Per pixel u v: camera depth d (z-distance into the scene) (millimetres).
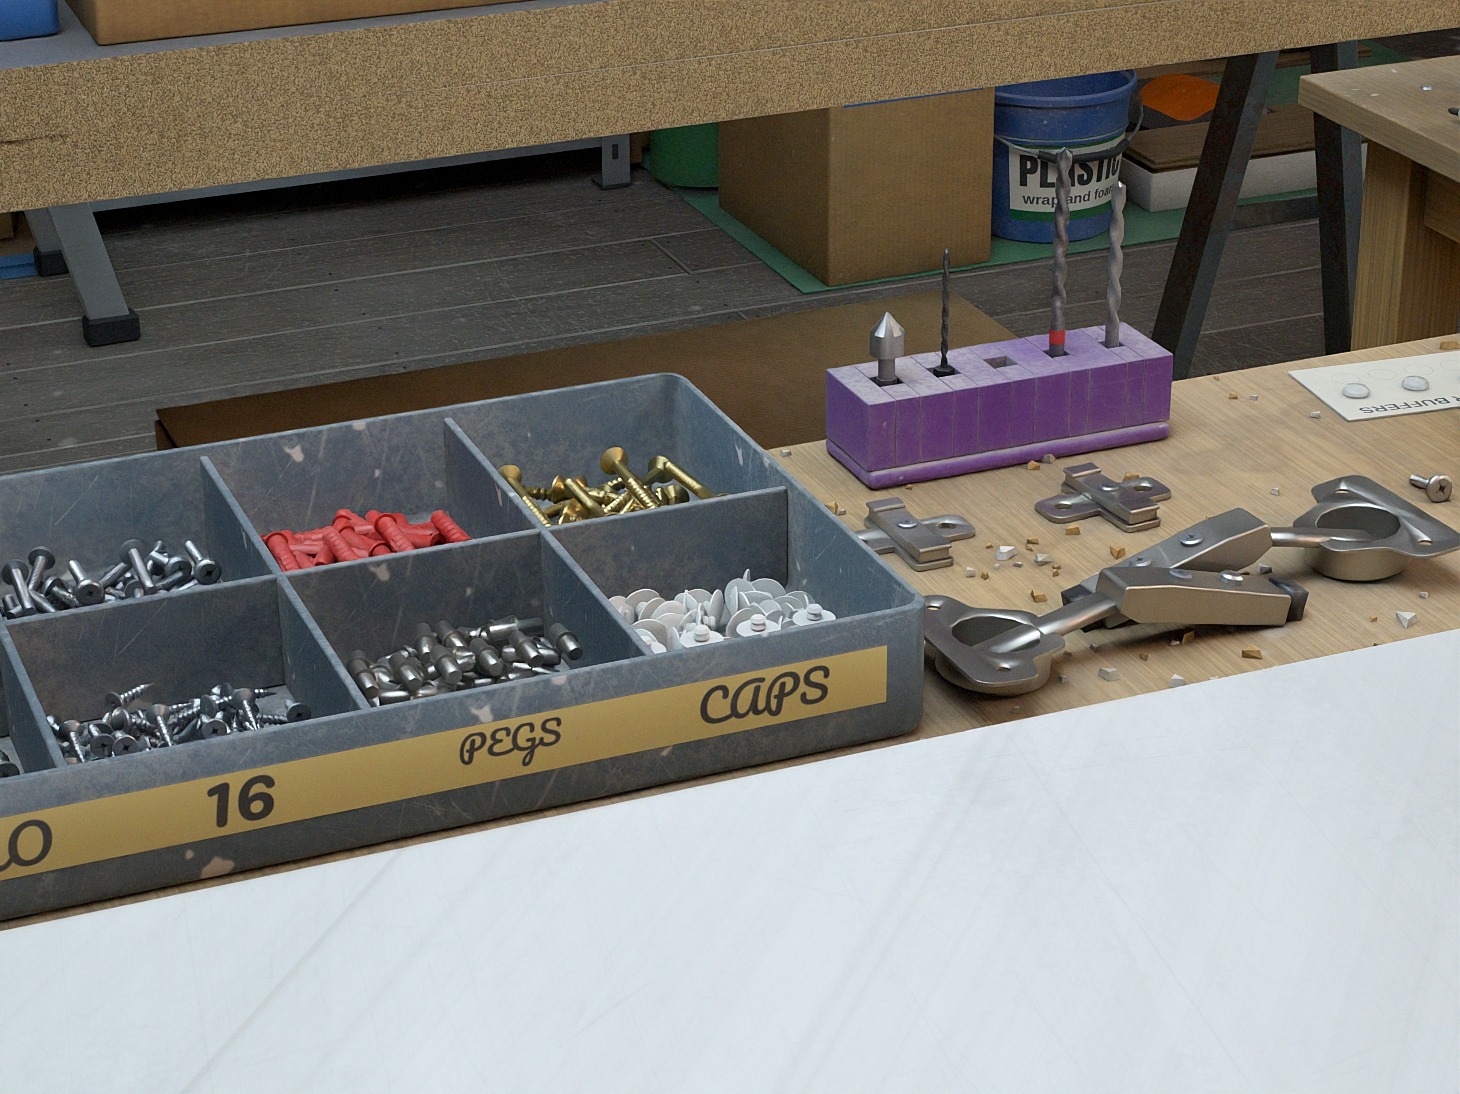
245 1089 686
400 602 912
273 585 894
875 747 876
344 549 951
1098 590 927
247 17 1606
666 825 793
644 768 849
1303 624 946
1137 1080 687
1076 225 3690
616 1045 701
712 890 763
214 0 1596
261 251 3711
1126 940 740
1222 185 2468
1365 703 851
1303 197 2566
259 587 892
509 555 920
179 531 983
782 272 3613
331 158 1633
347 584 903
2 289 3592
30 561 956
